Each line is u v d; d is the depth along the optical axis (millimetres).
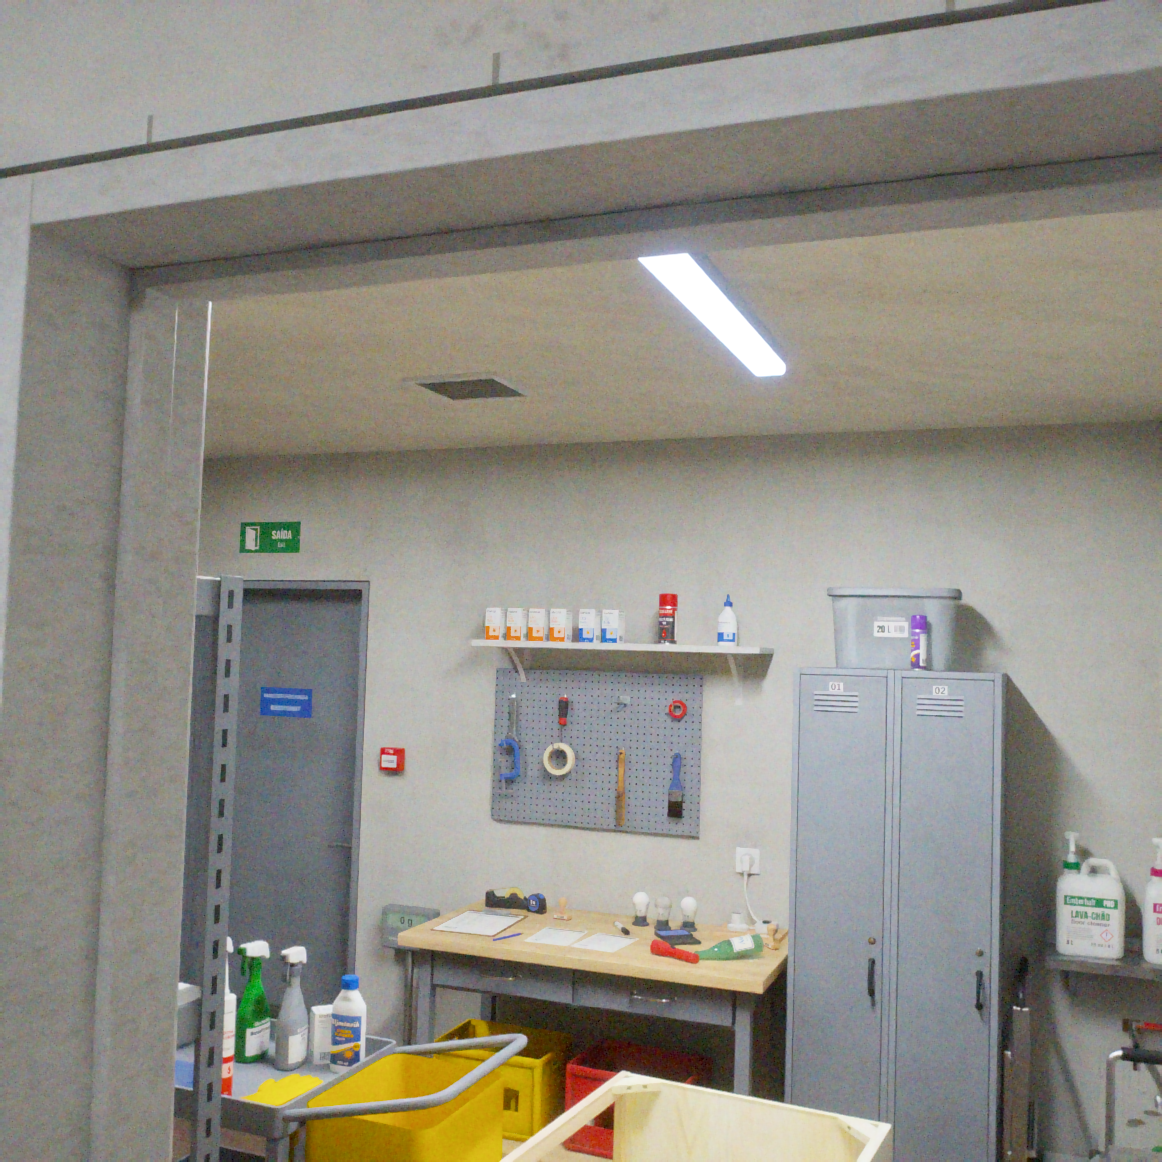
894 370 3140
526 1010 4302
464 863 4432
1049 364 3025
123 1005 690
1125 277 2329
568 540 4364
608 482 4321
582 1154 3697
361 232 636
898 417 3745
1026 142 501
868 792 3467
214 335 2980
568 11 526
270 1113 2335
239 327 2898
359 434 4327
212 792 1266
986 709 3363
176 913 749
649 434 4164
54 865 656
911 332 2771
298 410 3913
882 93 472
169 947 743
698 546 4180
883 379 3245
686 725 4131
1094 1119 3597
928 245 2187
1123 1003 3590
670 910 4130
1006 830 3747
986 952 3319
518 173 551
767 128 496
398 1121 2680
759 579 4092
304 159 573
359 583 4679
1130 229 2071
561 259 635
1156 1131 3533
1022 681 3759
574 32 524
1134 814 3615
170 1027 744
